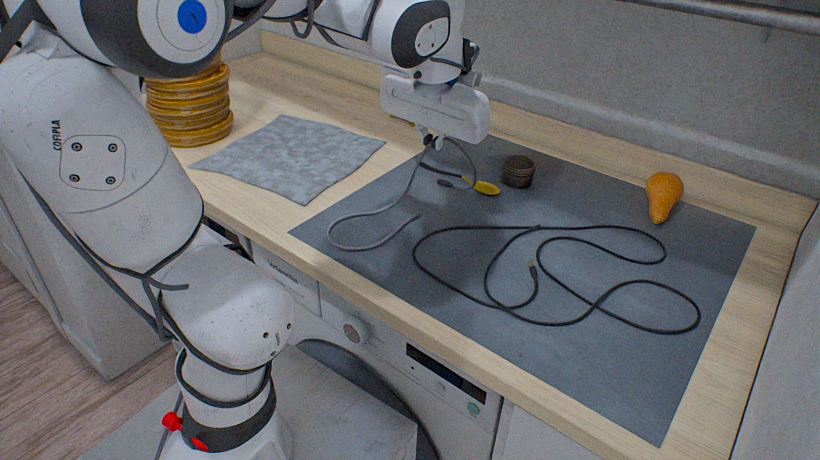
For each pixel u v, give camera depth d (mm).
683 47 982
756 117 958
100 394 1731
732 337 771
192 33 374
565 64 1138
